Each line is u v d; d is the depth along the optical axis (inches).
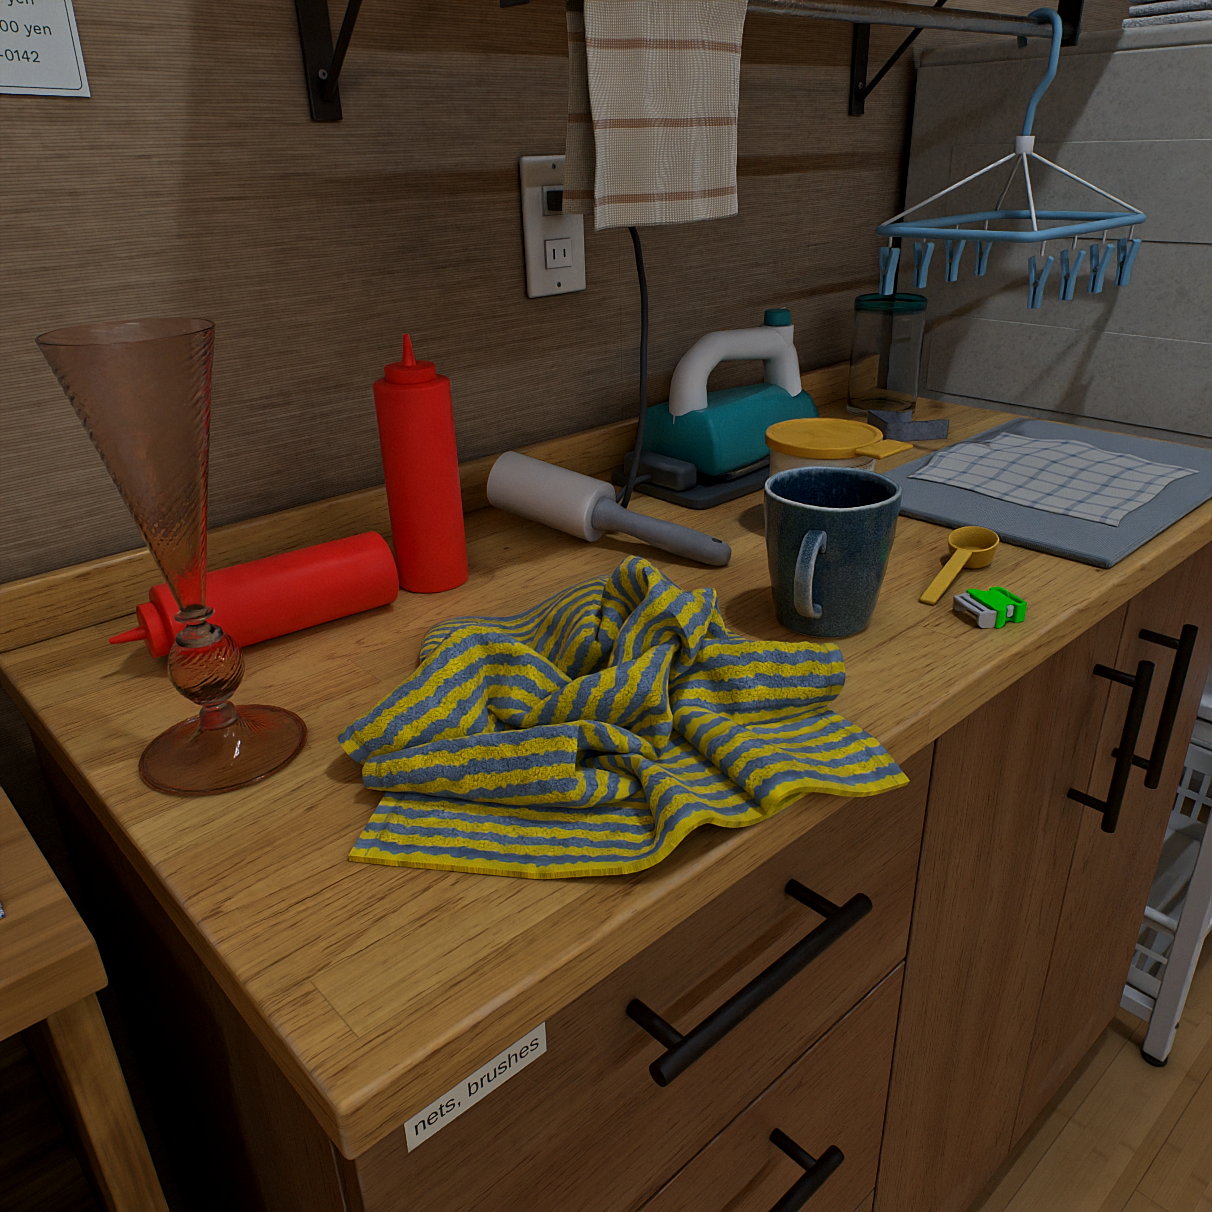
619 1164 21.26
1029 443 40.78
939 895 29.43
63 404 26.84
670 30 24.65
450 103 31.82
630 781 19.79
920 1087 33.66
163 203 27.02
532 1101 18.35
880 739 21.96
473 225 33.72
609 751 20.41
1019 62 43.17
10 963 13.87
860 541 24.69
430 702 20.56
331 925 17.12
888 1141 33.07
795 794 19.71
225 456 30.29
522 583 30.20
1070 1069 48.75
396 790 20.06
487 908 17.40
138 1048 32.78
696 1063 22.26
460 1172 17.50
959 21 32.71
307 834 19.41
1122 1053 53.60
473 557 32.21
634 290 39.56
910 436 42.88
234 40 27.00
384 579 27.79
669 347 41.86
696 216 27.03
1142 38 39.54
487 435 36.78
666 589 21.16
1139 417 43.96
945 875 29.27
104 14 24.83
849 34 43.59
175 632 24.74
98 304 26.68
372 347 32.53
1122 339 43.48
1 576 27.08
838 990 26.45
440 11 30.68
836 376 49.06
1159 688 38.94
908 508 34.38
